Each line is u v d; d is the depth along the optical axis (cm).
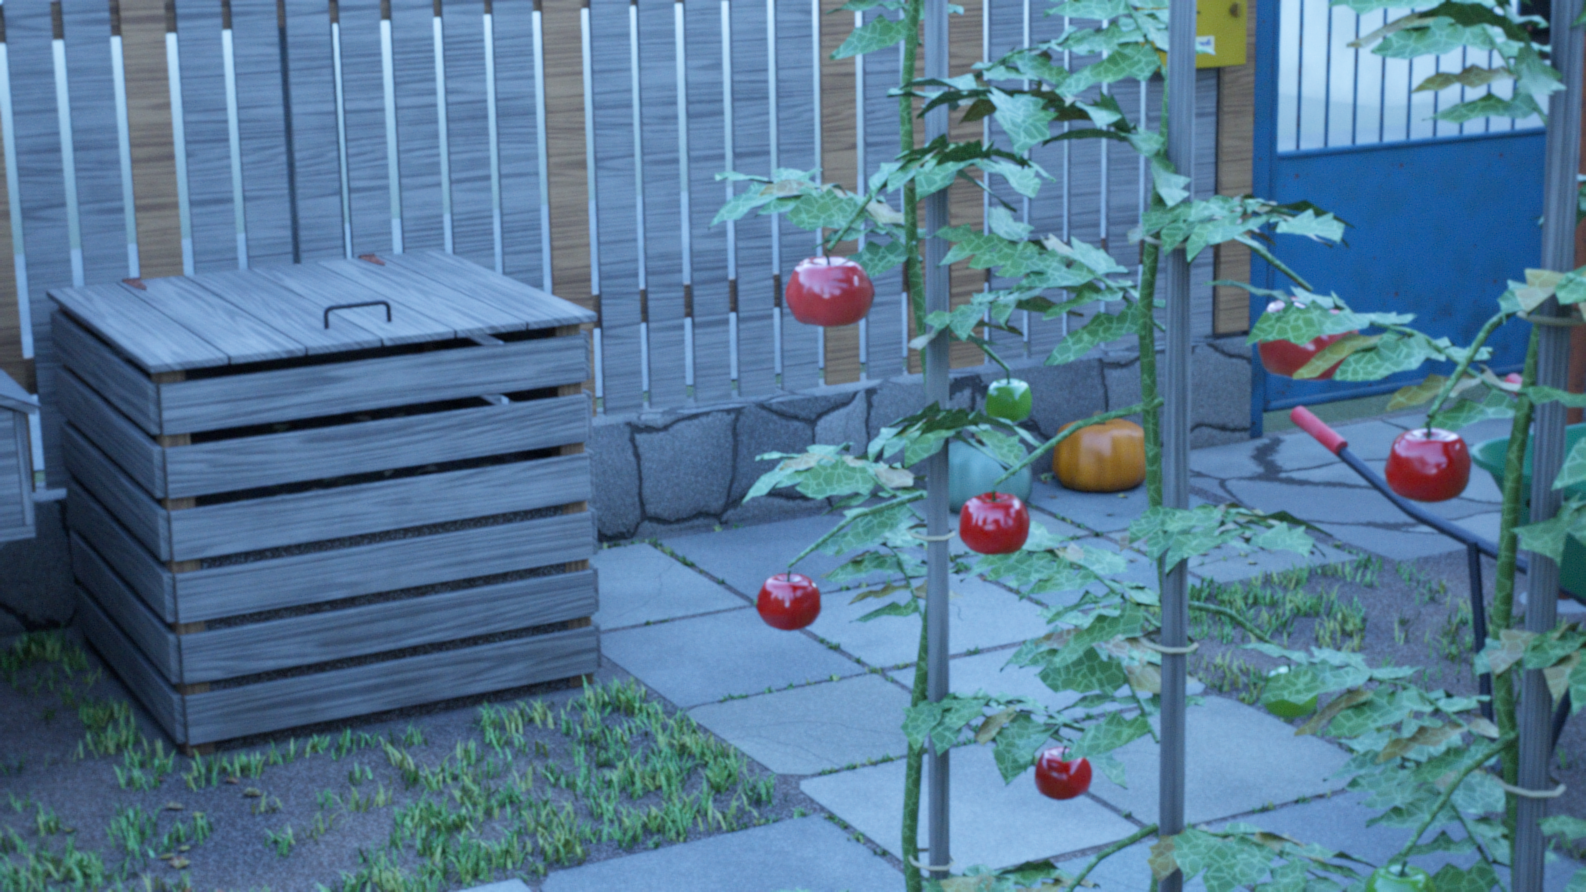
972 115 238.3
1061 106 238.1
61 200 526.6
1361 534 594.7
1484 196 708.0
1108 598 260.8
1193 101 241.6
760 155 598.0
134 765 465.7
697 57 585.5
